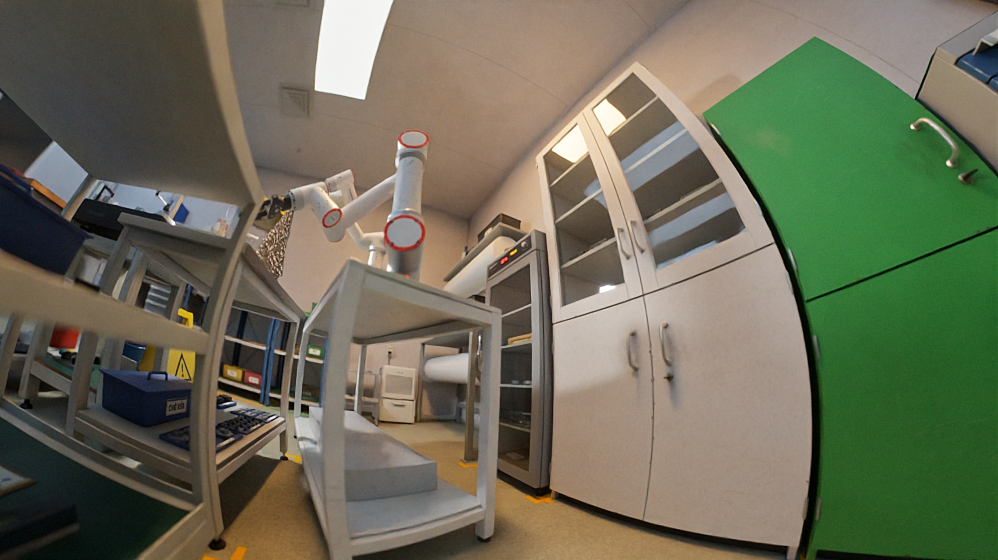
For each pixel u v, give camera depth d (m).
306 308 2.280
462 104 1.945
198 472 0.147
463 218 3.719
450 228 3.552
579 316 0.912
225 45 0.087
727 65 0.533
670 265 0.595
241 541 0.175
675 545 0.276
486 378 0.655
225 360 1.586
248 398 1.423
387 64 1.462
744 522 0.176
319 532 0.347
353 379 2.321
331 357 0.376
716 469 0.308
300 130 1.941
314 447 0.703
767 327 0.307
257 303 0.804
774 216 0.302
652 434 0.512
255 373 1.647
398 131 2.214
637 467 0.506
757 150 0.320
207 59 0.078
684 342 0.511
